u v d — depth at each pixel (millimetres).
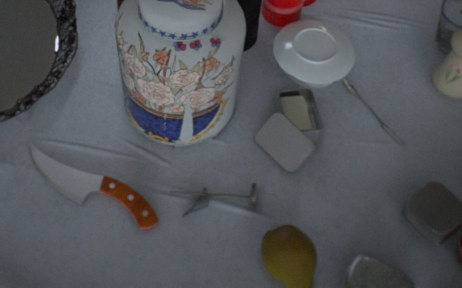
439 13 1337
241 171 1082
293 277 912
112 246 991
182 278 959
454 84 1161
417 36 1293
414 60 1251
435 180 1075
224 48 977
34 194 1048
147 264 973
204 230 1011
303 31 1218
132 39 982
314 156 1103
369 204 1044
